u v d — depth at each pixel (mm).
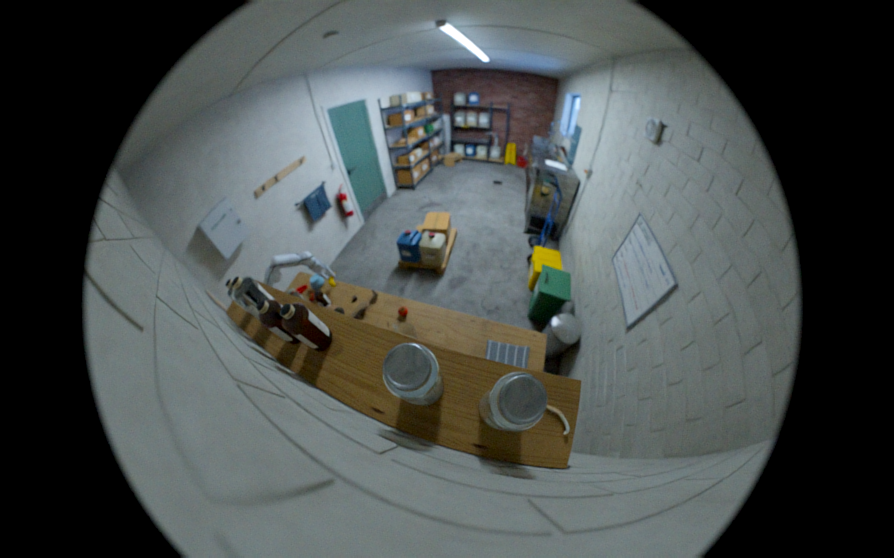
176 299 135
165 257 254
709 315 297
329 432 166
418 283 2461
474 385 436
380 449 192
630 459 456
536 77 2424
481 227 2975
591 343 1292
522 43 811
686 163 302
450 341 1112
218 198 907
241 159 954
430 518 78
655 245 665
